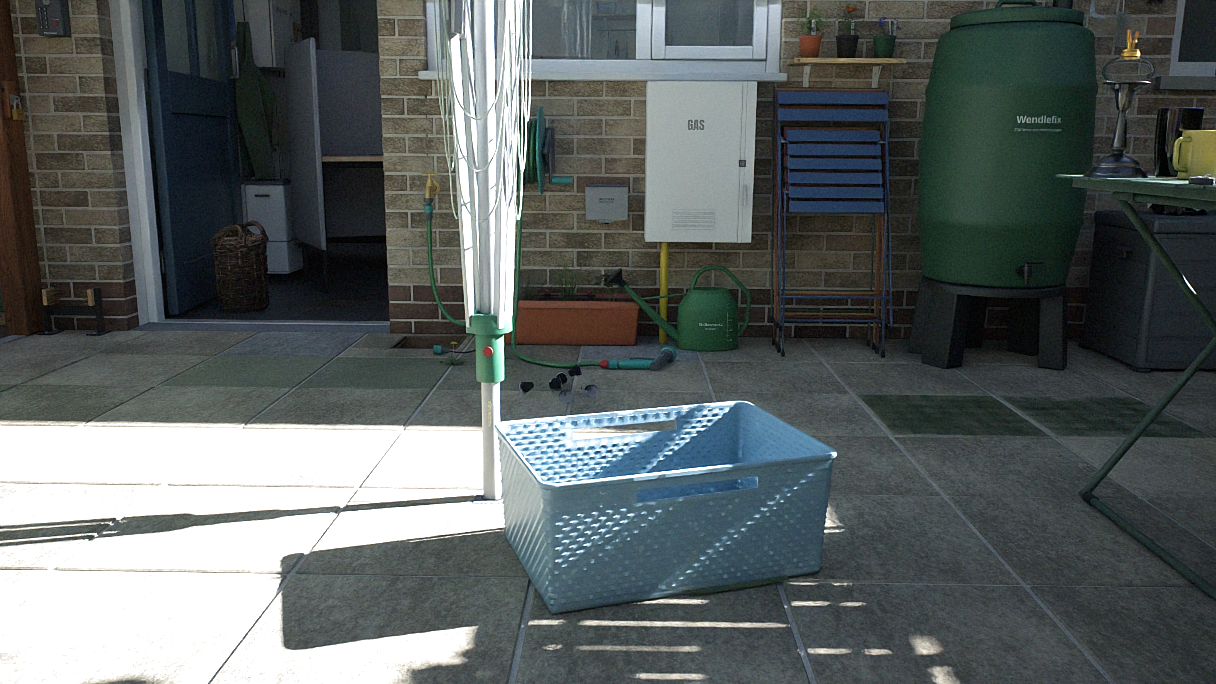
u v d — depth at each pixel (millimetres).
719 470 1718
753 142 3746
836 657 1560
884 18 3785
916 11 3850
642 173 4001
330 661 1536
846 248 4050
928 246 3614
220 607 1711
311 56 4885
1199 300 2182
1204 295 3477
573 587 1688
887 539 2028
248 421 2851
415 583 1809
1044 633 1642
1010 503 2235
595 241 4062
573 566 1677
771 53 3943
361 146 5704
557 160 3997
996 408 3042
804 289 3882
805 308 4104
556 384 3124
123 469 2420
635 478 1666
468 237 2094
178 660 1536
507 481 1920
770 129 3955
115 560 1898
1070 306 4080
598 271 4089
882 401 3115
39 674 1493
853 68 3900
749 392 3221
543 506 1647
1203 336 3507
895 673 1514
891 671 1520
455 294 4120
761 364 3625
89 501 2205
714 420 2138
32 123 4008
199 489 2286
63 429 2750
